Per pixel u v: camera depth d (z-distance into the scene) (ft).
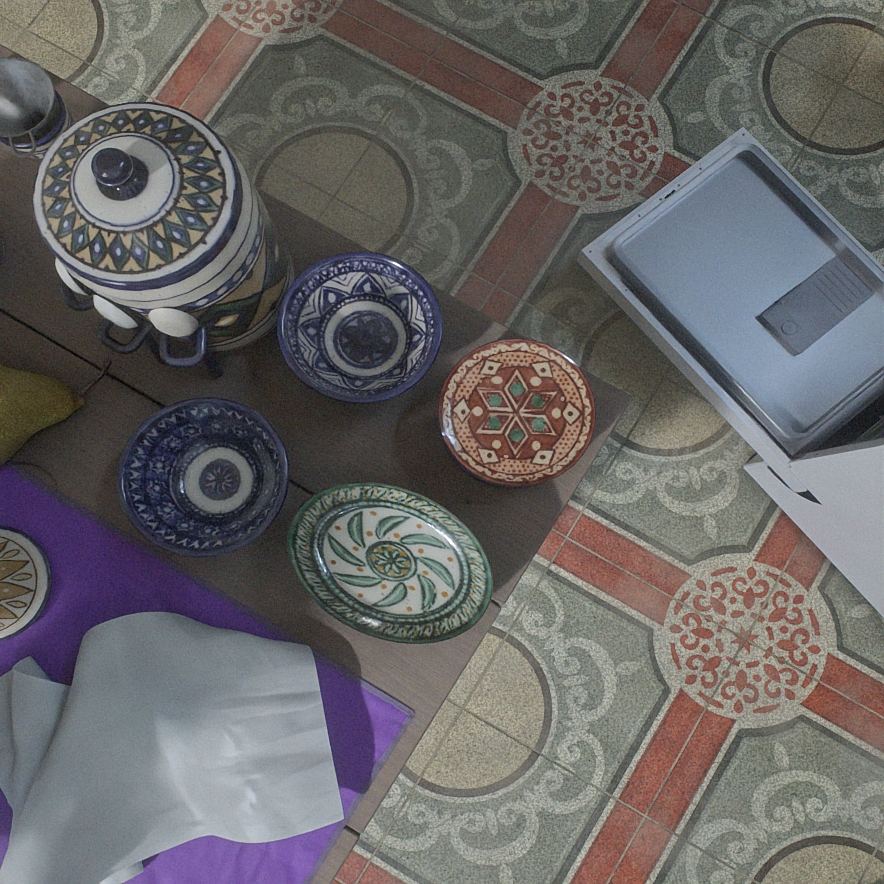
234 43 4.226
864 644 3.740
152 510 1.385
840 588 3.780
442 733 3.682
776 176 3.531
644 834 3.613
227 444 1.464
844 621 3.756
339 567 1.358
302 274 1.410
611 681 3.716
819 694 3.704
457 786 3.645
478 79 4.190
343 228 4.065
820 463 3.110
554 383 1.395
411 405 1.522
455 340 1.541
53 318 1.550
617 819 3.621
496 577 1.471
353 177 4.107
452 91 4.181
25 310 1.553
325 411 1.520
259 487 1.444
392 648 1.452
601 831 3.613
